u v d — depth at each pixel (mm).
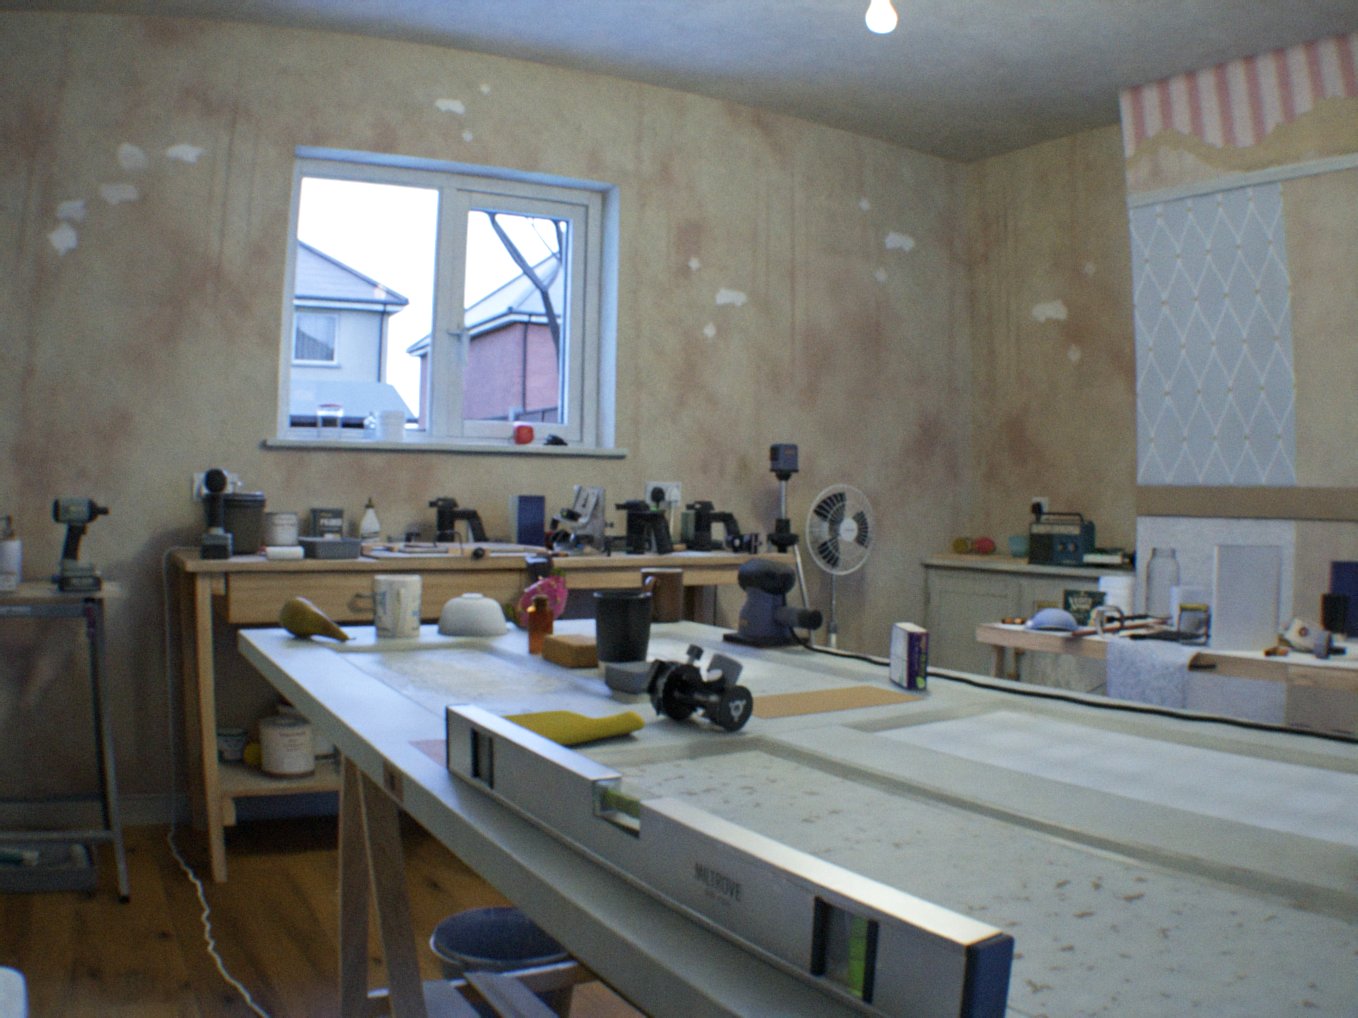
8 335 2855
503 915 2029
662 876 607
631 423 3963
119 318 3042
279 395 3454
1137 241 3657
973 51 3476
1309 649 1980
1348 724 2903
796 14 3280
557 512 3824
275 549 2766
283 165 3292
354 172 3553
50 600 2948
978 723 1171
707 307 4116
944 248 4741
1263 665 1926
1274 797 796
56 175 2902
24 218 2858
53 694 2950
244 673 3275
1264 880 588
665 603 2054
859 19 3290
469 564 3014
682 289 4060
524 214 3908
